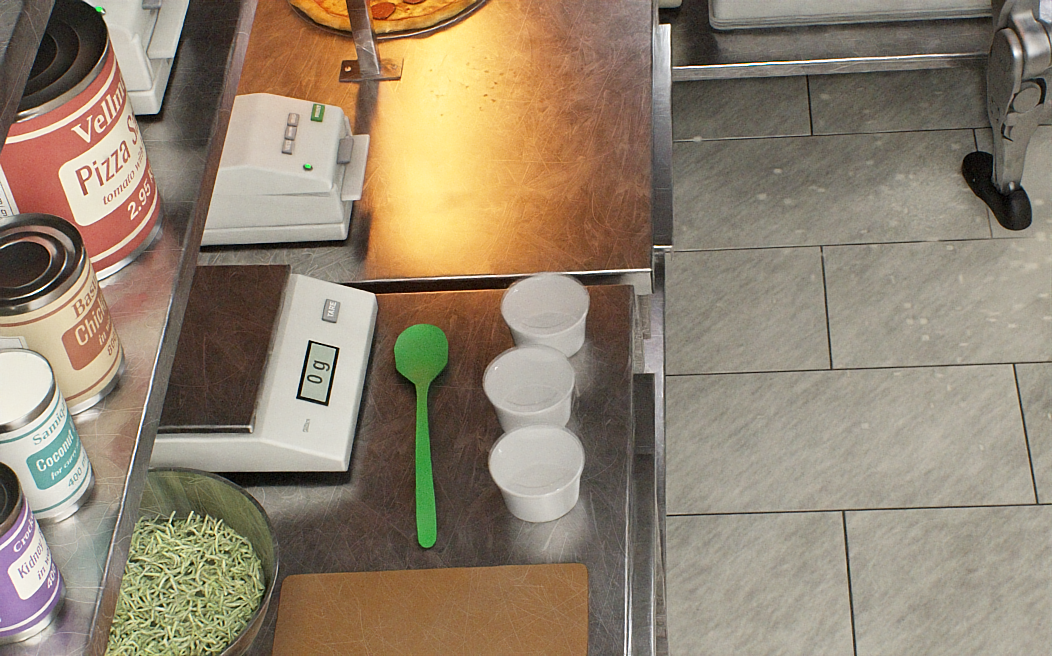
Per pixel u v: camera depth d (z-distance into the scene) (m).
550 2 2.557
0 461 1.329
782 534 3.028
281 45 2.543
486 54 2.492
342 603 1.871
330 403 2.015
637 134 2.359
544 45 2.495
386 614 1.857
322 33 2.553
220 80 1.718
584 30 2.509
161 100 1.692
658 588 2.655
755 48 3.607
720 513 3.069
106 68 1.469
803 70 3.585
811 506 3.061
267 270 2.102
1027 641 2.854
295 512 1.970
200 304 2.075
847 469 3.106
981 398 3.184
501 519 1.941
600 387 2.052
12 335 1.387
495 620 1.842
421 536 1.926
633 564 1.948
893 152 3.616
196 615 1.831
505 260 2.226
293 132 2.236
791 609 2.929
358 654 1.828
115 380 1.468
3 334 1.387
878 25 3.623
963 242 3.437
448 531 1.936
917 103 3.706
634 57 2.462
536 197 2.296
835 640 2.884
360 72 2.477
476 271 2.218
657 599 2.674
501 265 2.221
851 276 3.403
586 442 2.001
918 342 3.282
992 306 3.324
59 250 1.411
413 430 2.032
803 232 3.489
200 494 1.899
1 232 1.430
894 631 2.886
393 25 2.529
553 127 2.381
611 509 1.937
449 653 1.820
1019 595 2.911
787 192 3.566
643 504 2.000
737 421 3.195
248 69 2.513
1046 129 3.624
